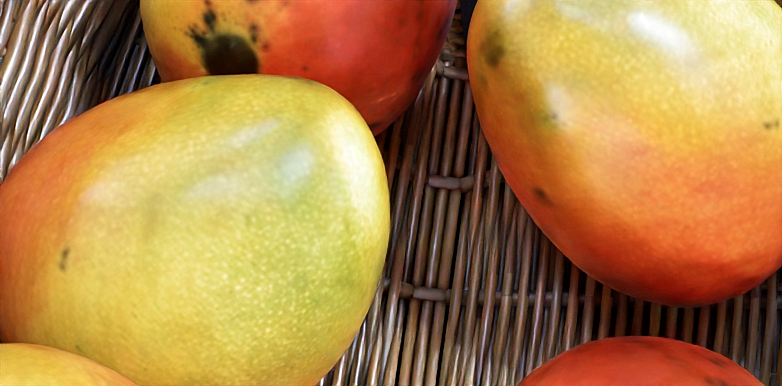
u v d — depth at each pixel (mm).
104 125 701
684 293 745
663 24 708
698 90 709
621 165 716
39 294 689
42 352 613
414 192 825
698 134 710
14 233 697
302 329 688
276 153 674
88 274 679
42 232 688
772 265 745
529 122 721
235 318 677
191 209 671
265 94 688
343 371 810
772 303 817
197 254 670
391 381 808
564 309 822
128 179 679
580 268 763
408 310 818
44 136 787
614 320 821
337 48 730
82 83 810
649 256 732
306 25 725
